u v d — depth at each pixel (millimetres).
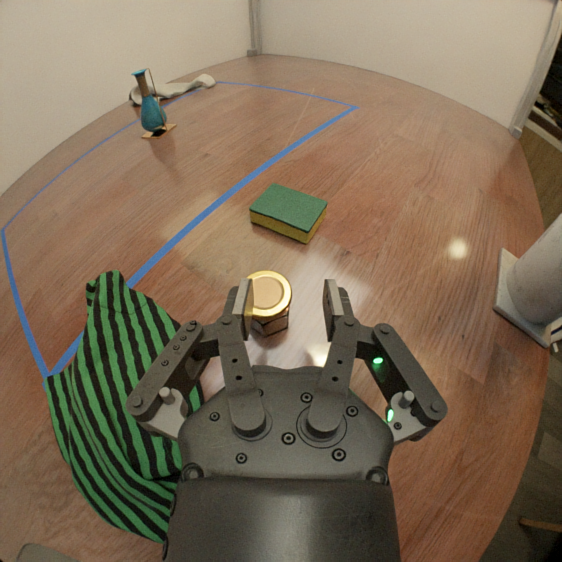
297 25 778
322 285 265
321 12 676
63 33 328
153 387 94
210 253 290
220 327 125
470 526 118
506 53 397
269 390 96
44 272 286
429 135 464
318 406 81
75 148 515
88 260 293
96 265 288
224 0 649
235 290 159
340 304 140
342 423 83
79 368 177
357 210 323
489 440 165
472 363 210
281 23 800
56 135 540
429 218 317
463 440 171
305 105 525
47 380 190
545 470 546
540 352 204
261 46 952
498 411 179
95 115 622
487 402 186
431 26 502
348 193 341
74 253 301
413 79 724
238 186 353
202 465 69
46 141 520
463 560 96
